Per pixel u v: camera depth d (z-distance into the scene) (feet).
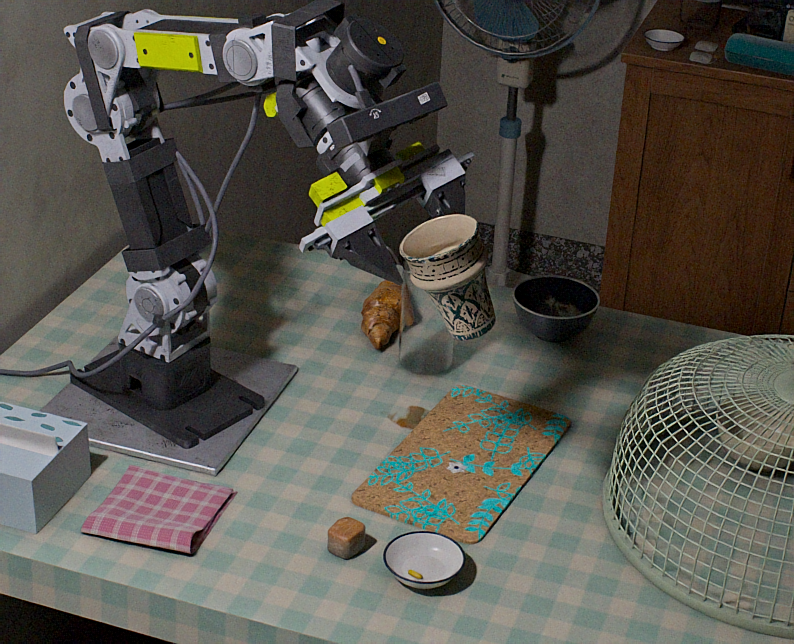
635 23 11.169
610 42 11.293
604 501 5.474
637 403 5.649
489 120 11.878
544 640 4.847
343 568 5.102
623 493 5.273
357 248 4.724
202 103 5.562
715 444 5.898
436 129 12.027
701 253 10.372
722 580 5.166
